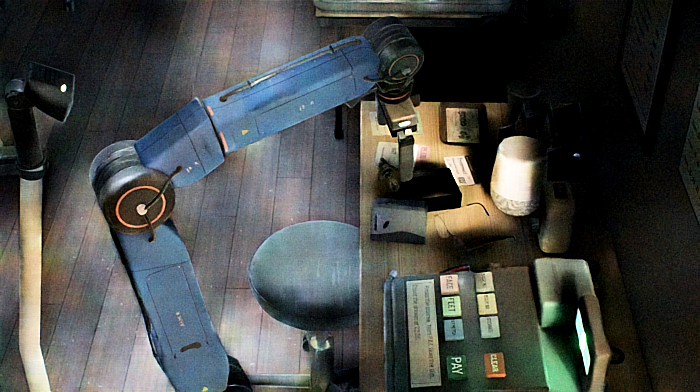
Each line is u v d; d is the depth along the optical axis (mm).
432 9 3426
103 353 3094
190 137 1729
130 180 1709
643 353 2028
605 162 2355
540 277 1942
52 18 4642
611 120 2305
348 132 3969
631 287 2121
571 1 2751
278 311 2511
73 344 3122
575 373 1847
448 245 2265
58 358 3079
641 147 1999
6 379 3016
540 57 3200
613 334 2061
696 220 1726
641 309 2046
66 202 3641
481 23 3417
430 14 3443
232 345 3119
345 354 3092
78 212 3599
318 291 2514
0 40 4494
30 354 2187
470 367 1822
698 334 1708
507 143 2295
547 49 3086
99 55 4400
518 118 2469
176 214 3592
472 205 2371
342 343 3126
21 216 2020
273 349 3107
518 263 2220
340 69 1769
